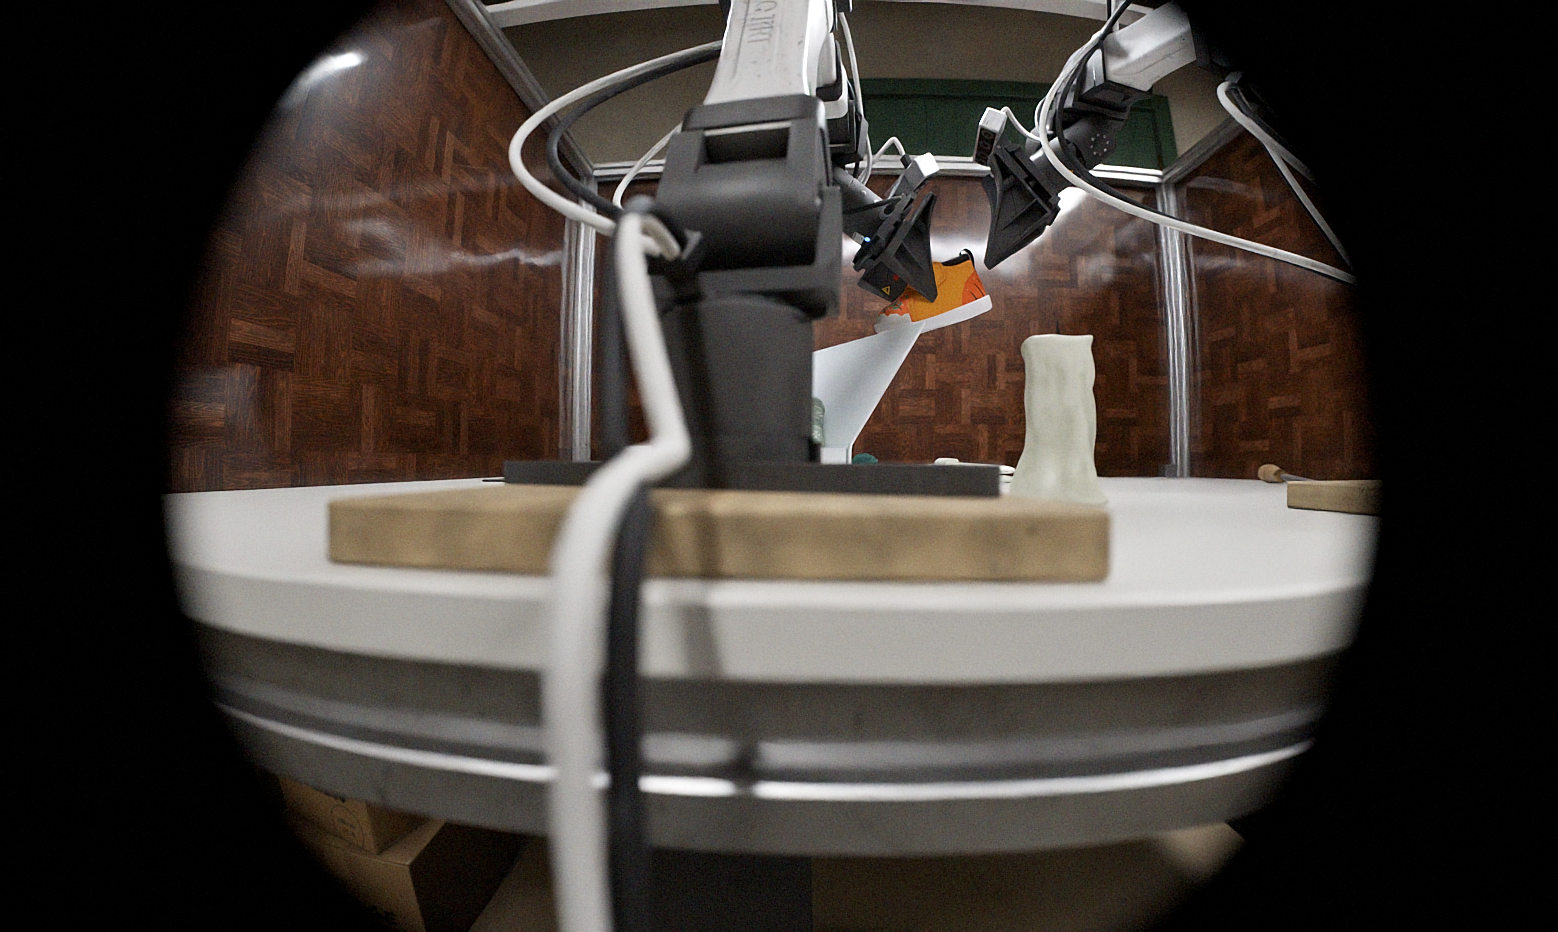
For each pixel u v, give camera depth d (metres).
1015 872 0.799
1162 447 1.087
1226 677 0.112
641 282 0.114
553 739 0.064
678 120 1.551
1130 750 0.123
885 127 1.505
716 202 0.208
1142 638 0.104
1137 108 1.445
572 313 1.111
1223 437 0.956
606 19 1.572
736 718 0.118
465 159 0.707
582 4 0.677
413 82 0.577
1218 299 0.955
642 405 1.142
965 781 0.118
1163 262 1.084
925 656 0.106
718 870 0.629
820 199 0.215
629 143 1.563
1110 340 1.094
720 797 0.118
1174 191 1.058
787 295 0.202
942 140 1.492
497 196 0.800
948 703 0.115
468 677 0.121
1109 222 1.094
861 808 0.116
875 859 0.854
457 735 0.132
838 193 0.217
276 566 0.119
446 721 0.132
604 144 1.569
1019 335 1.104
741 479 0.178
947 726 0.115
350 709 0.134
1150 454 1.089
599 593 0.110
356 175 0.509
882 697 0.116
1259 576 0.116
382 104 0.531
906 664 0.106
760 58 0.246
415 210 0.613
